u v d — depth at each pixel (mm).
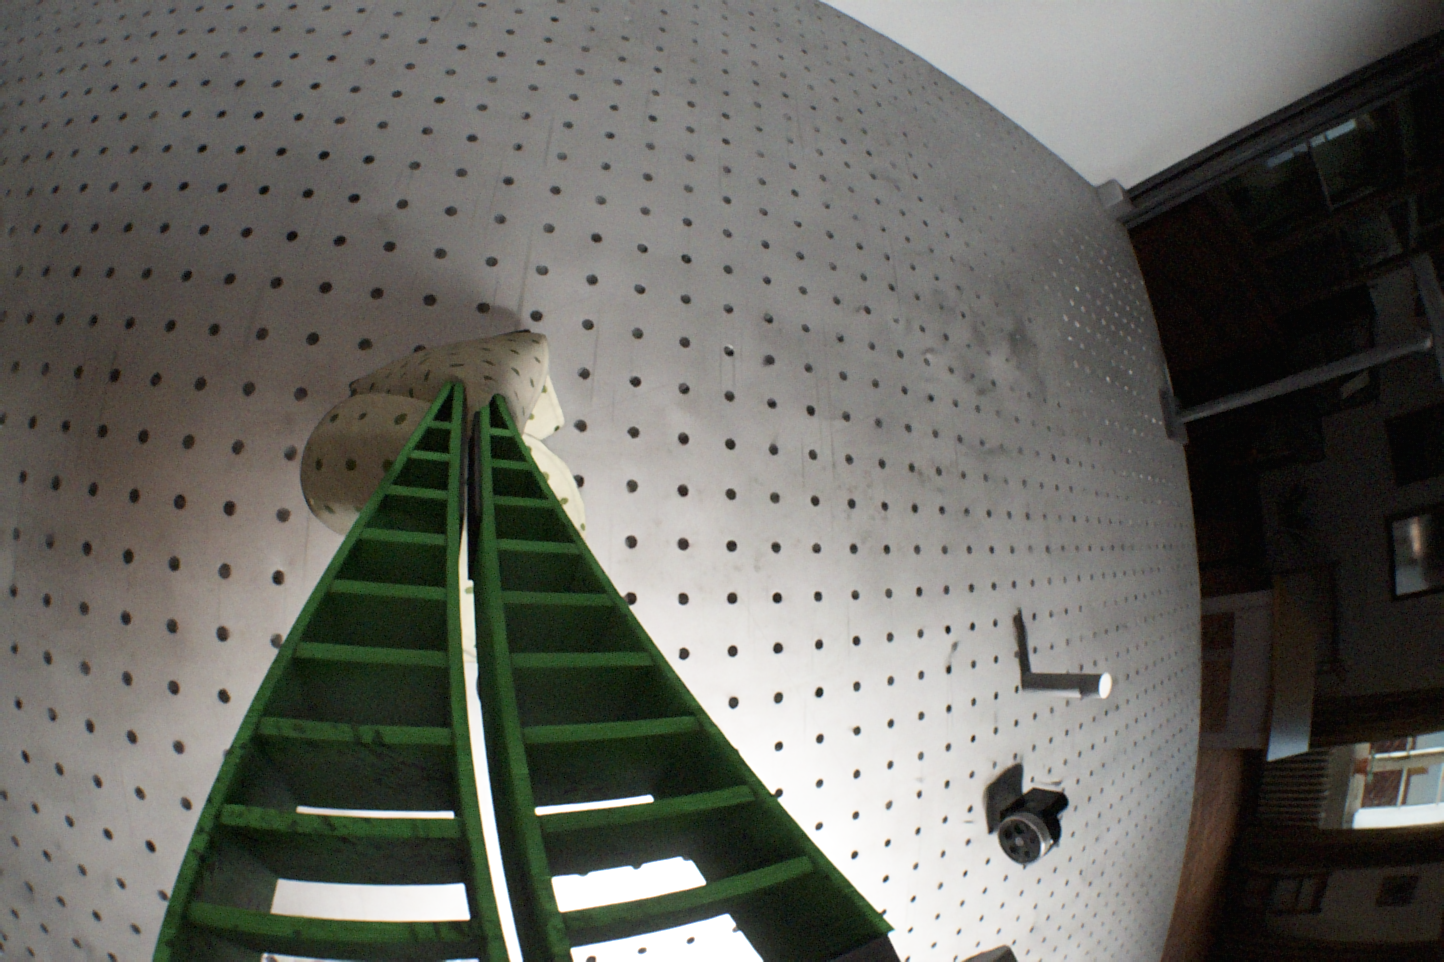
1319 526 2706
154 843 117
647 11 328
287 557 181
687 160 319
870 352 345
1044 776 355
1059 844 355
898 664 307
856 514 313
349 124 219
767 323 312
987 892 309
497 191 253
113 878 97
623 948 203
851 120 399
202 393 172
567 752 61
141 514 150
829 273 344
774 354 310
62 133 124
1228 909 2464
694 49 339
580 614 79
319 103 212
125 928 89
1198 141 519
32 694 100
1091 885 371
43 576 116
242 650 164
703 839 69
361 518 73
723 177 322
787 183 346
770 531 285
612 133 292
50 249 127
